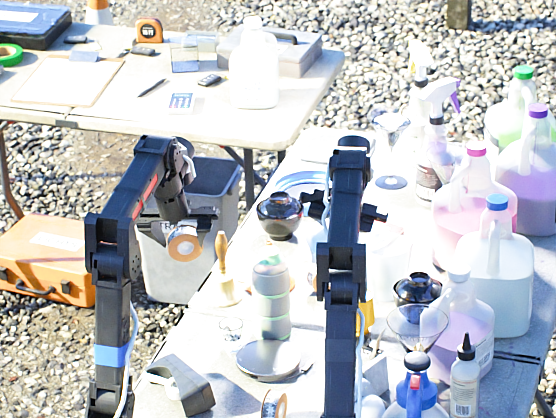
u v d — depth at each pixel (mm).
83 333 4665
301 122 4191
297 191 3824
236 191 4710
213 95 4320
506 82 6119
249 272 3515
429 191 3725
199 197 4550
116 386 2866
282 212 3575
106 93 4349
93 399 2903
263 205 3599
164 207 3040
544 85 6072
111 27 4754
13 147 5752
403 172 3906
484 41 6488
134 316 2888
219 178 4761
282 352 3195
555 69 6232
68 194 5430
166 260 4702
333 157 2882
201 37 4595
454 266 3073
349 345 2760
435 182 3710
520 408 3056
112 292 2824
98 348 2861
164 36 4684
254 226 3693
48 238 4907
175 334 3308
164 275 4734
